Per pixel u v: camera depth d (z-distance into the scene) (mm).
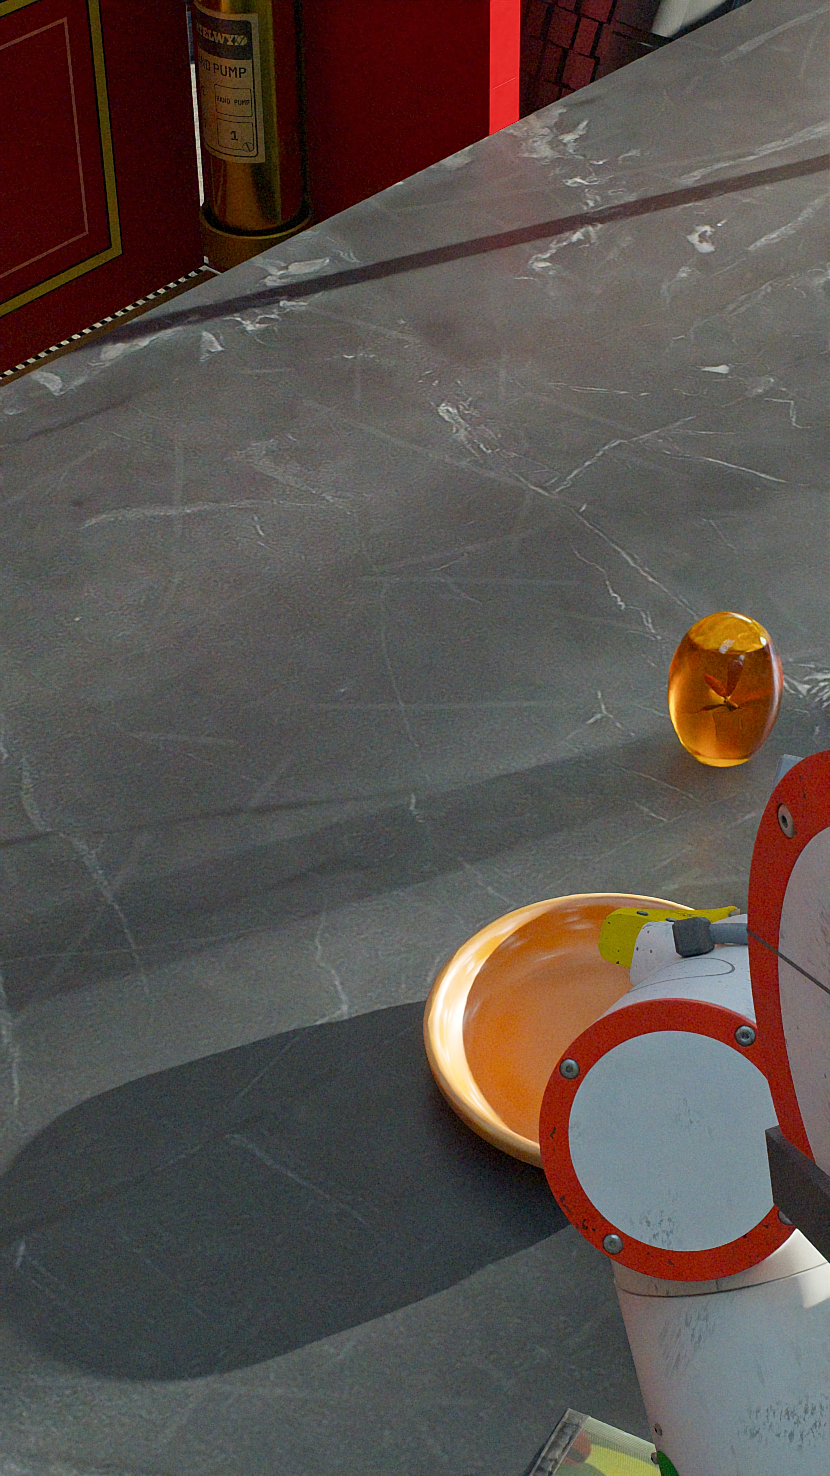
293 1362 1024
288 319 1606
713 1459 742
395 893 1223
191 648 1363
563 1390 1013
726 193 1717
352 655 1357
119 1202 1086
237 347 1582
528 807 1267
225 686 1339
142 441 1507
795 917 421
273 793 1277
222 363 1569
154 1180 1094
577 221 1692
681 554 1419
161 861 1241
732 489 1465
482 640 1365
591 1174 735
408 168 2088
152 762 1295
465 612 1383
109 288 2253
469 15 1958
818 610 1381
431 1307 1044
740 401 1531
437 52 2001
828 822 400
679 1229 729
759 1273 731
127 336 1593
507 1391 1013
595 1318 1039
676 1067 724
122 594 1398
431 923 1208
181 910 1216
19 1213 1082
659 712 1319
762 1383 733
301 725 1315
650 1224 731
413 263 1654
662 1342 746
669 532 1435
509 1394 1012
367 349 1579
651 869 1233
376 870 1235
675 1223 729
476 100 1998
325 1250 1066
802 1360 732
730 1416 737
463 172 1743
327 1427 1001
